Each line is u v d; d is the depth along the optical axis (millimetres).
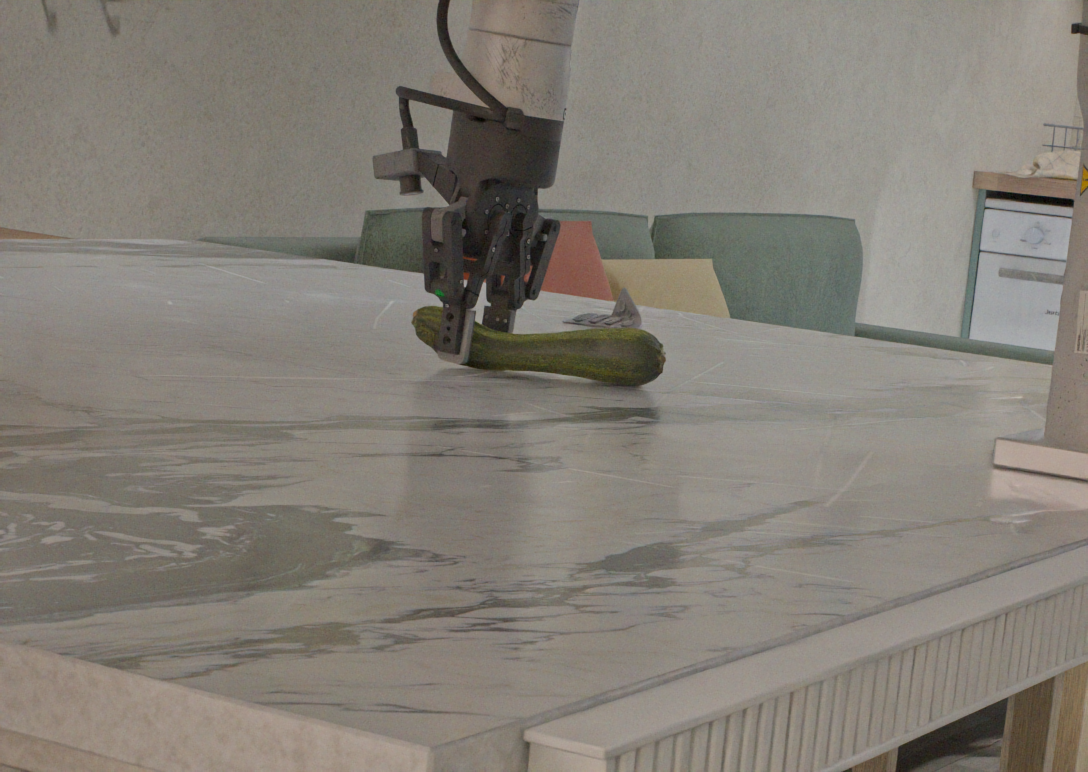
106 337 1665
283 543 1017
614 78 4317
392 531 1068
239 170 3483
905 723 987
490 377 1658
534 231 1722
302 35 3550
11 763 827
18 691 808
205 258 2382
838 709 919
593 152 4300
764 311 4285
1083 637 1163
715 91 4641
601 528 1127
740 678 872
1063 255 5735
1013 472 1451
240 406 1402
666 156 4525
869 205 5326
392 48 3742
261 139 3512
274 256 2491
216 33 3389
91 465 1158
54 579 907
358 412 1426
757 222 4326
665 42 4447
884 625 989
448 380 1619
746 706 845
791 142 4951
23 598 871
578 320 2095
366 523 1081
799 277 4387
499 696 800
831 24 5011
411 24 3773
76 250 2324
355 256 3429
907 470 1415
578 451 1359
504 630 897
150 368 1528
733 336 2128
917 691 987
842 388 1807
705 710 821
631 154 4414
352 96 3678
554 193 4214
